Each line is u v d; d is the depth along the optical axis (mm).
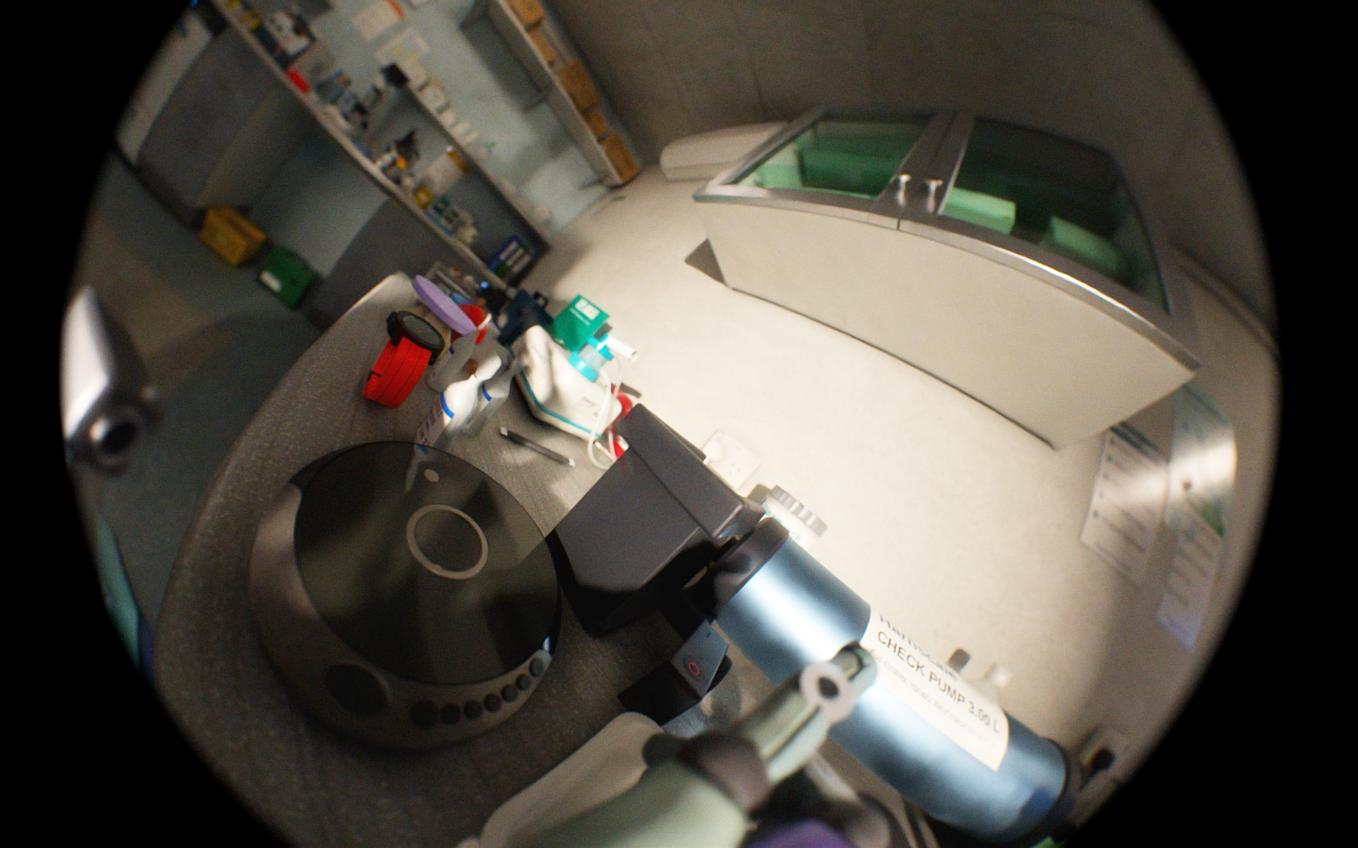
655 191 1573
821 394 529
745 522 151
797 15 574
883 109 480
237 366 355
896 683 99
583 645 116
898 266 334
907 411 429
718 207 536
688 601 189
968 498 307
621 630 146
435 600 65
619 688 101
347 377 122
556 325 936
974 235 215
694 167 1311
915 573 298
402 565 65
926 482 358
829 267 451
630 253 1216
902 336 428
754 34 744
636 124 1764
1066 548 169
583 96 1367
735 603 179
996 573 227
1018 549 222
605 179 1941
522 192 1693
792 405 547
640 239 1254
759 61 858
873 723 87
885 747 72
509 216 1727
